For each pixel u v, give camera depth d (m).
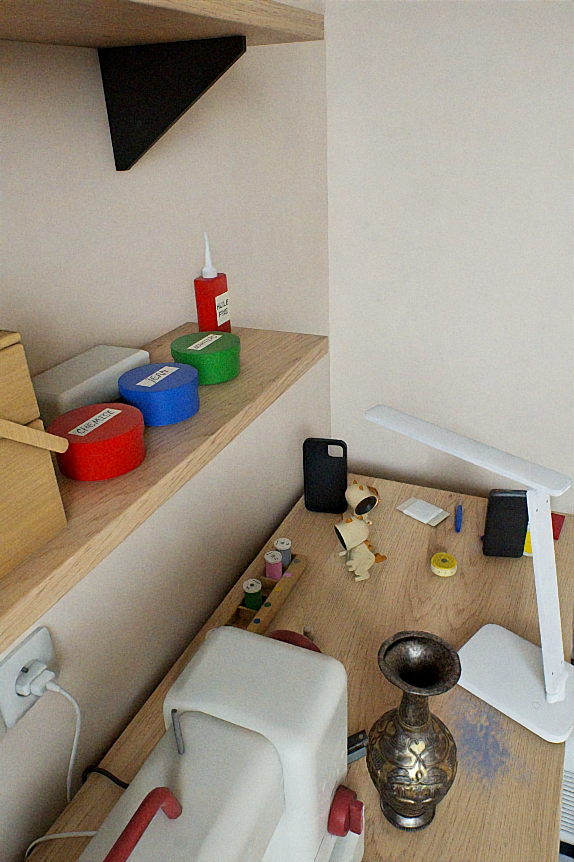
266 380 0.671
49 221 0.623
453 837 0.690
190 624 1.016
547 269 1.170
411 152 1.177
